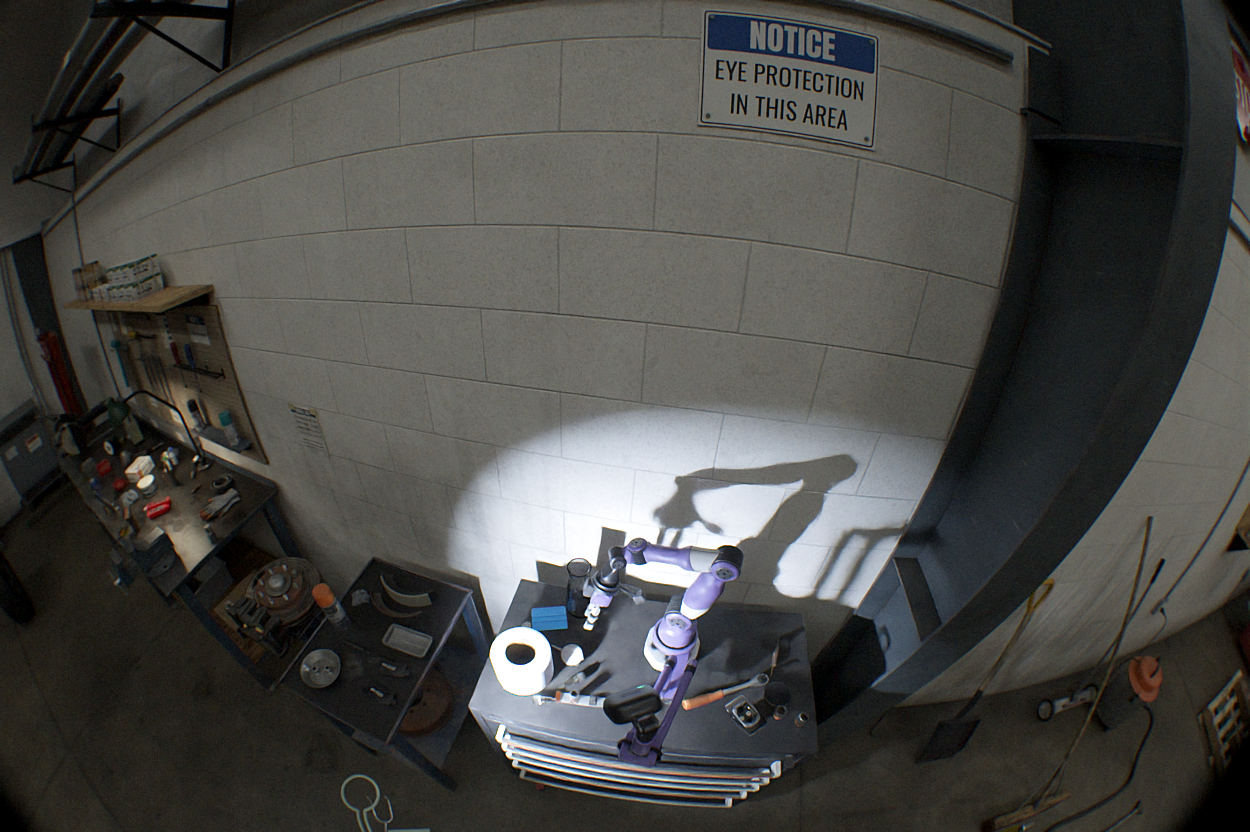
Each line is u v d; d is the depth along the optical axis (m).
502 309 1.005
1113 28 0.208
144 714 0.963
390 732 0.891
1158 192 0.255
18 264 1.442
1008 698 1.318
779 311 0.868
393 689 1.029
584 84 0.742
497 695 0.915
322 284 1.090
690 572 1.270
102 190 1.177
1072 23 0.311
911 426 0.904
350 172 0.919
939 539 0.933
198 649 1.482
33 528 1.498
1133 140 0.249
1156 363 0.301
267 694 1.420
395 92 0.807
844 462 0.988
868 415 0.920
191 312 1.287
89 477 1.364
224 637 1.252
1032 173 0.548
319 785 1.097
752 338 0.907
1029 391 0.663
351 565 1.790
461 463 1.265
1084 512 0.464
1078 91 0.382
